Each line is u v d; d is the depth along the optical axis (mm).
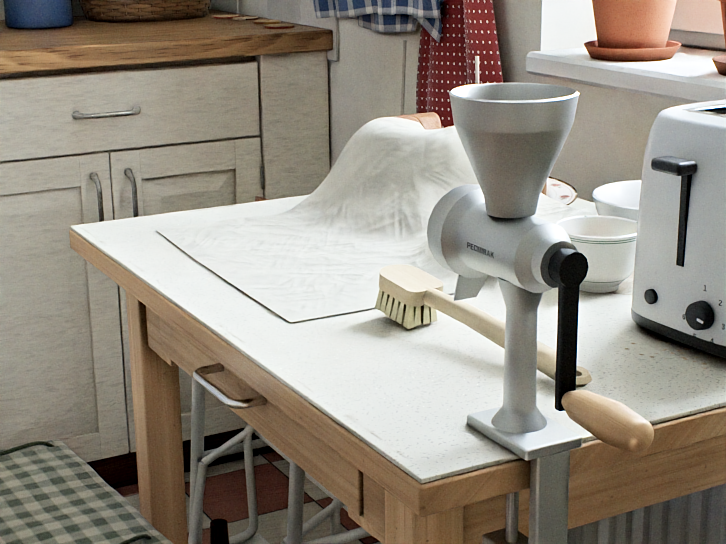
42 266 2286
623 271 1214
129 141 2306
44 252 2281
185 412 2500
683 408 950
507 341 883
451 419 935
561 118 828
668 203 1060
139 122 2307
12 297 2273
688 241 1045
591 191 1822
